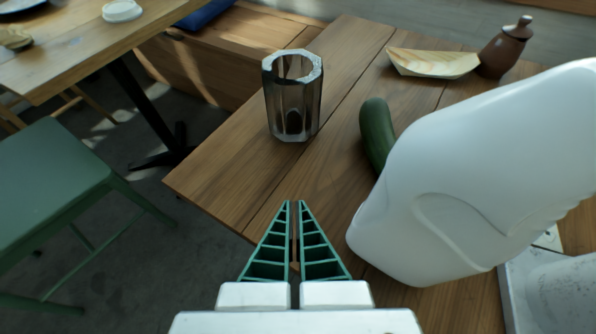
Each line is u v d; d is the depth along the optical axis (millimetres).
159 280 951
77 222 1093
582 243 278
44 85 468
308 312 74
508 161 94
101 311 894
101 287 940
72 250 1023
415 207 144
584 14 735
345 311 74
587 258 200
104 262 993
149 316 883
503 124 91
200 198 319
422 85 441
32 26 593
